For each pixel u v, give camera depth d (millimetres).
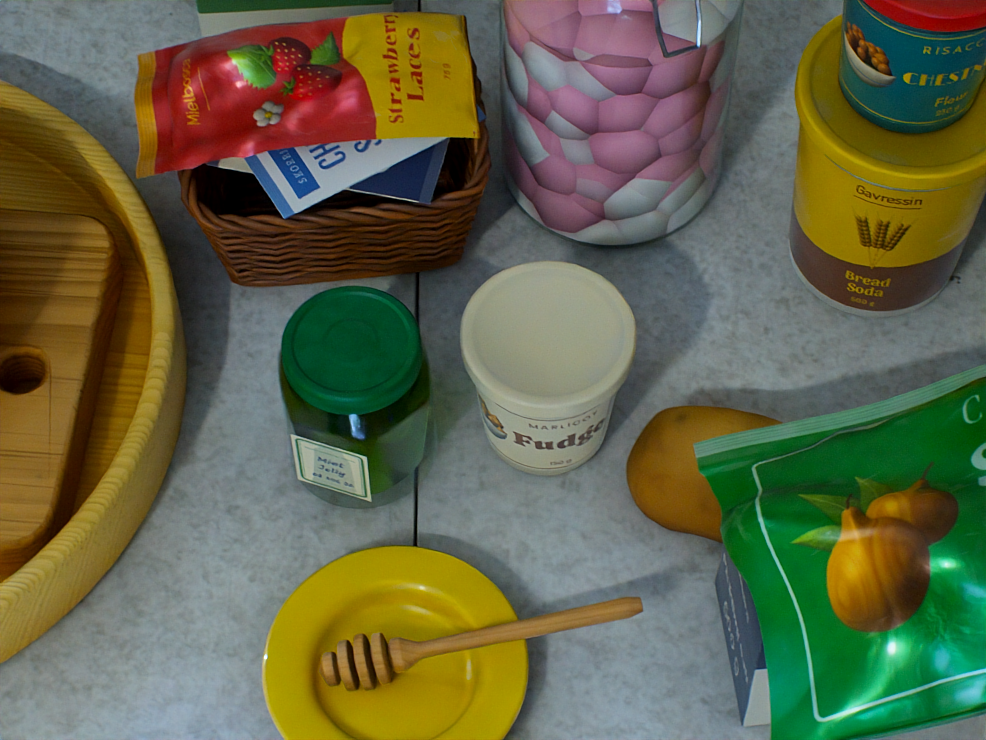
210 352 1021
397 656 907
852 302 1018
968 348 1019
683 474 937
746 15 1129
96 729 920
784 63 1111
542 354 927
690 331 1025
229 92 973
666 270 1043
